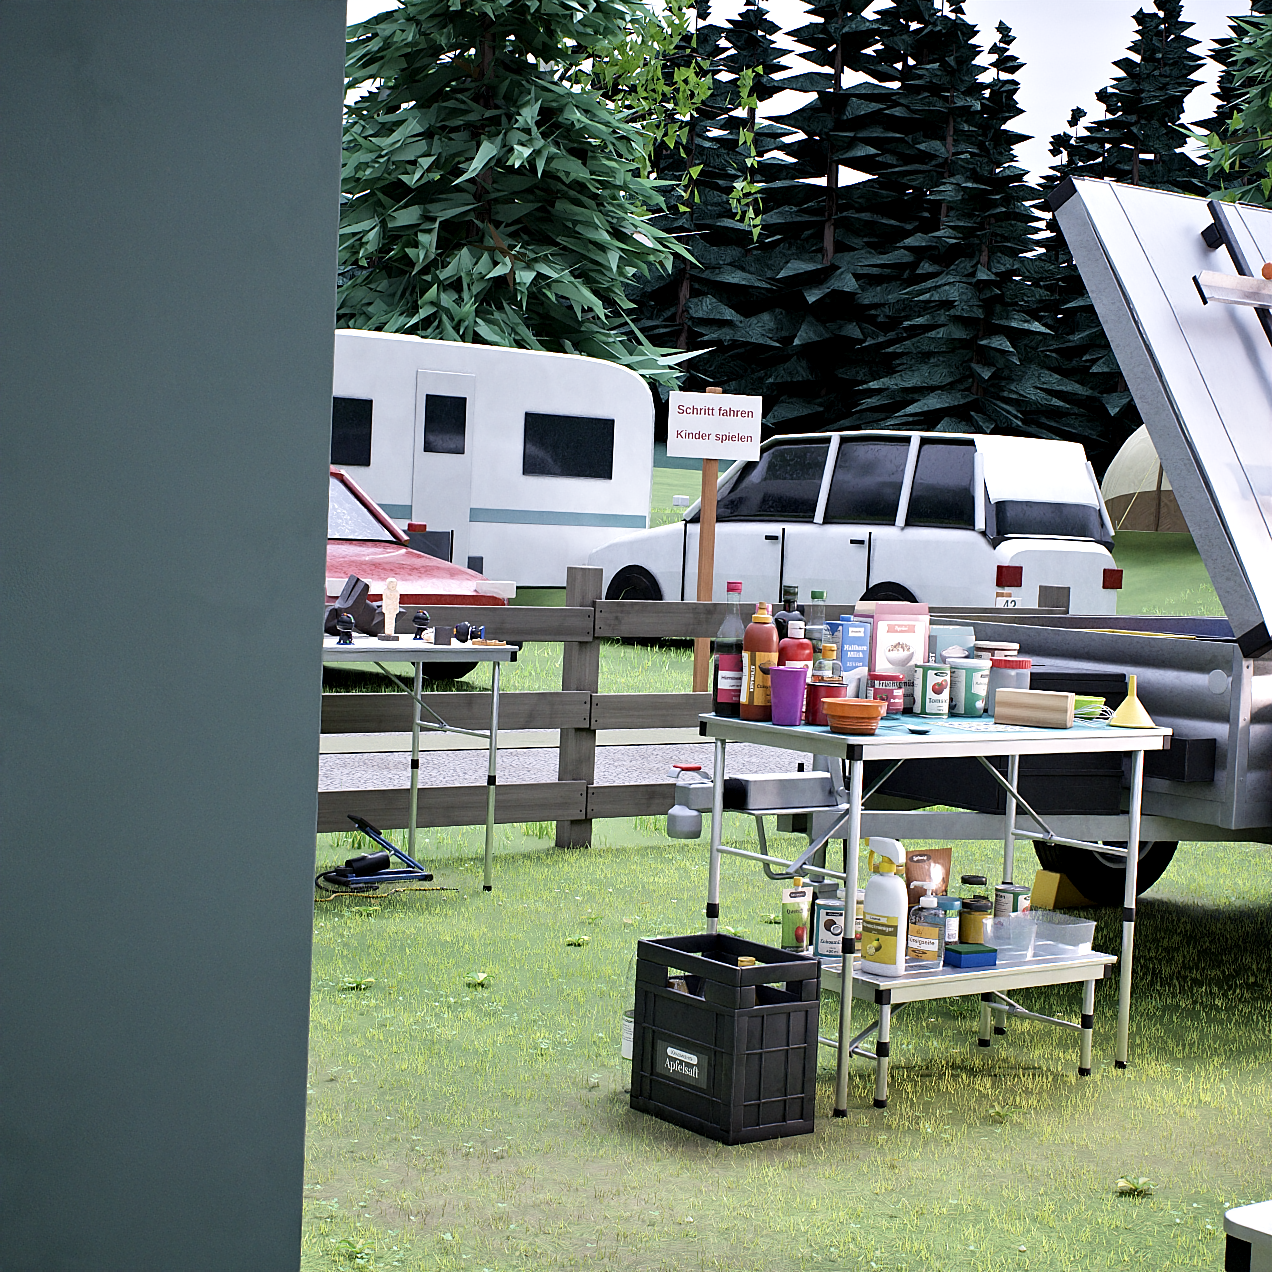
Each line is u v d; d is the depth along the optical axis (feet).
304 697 2.584
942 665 15.875
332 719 23.409
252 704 2.547
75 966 2.444
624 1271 11.234
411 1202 12.201
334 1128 13.584
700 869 24.027
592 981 18.202
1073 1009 17.934
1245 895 23.961
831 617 27.294
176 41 2.443
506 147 84.411
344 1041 15.802
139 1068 2.495
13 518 2.371
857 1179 12.999
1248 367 18.671
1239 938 21.519
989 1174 13.218
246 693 2.542
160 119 2.438
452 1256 11.347
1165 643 18.025
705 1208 12.323
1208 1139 14.208
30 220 2.361
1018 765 17.765
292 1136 2.612
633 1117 14.131
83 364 2.405
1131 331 18.225
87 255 2.400
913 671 16.156
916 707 15.939
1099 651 18.568
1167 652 18.008
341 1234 11.613
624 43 110.685
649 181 90.432
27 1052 2.418
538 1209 12.176
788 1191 12.659
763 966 13.637
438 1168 12.853
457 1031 16.048
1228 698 17.532
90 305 2.406
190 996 2.525
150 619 2.468
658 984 14.124
